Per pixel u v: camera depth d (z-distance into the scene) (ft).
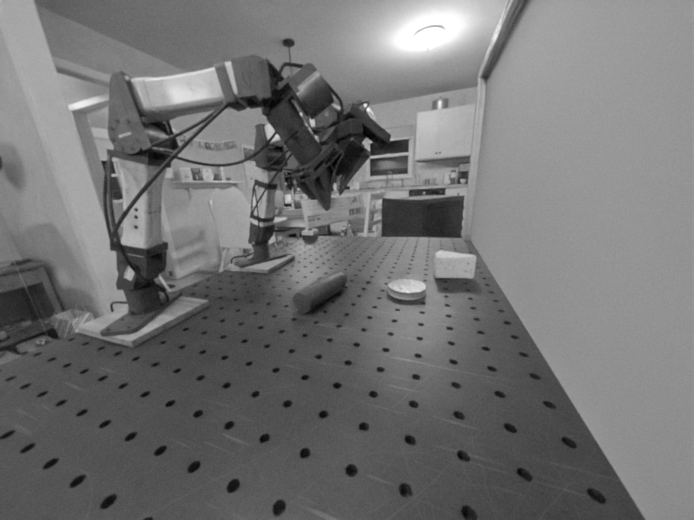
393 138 15.707
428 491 0.760
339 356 1.391
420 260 3.027
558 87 1.305
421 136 14.312
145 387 1.248
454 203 6.630
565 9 1.279
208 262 11.588
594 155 0.975
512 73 2.159
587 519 0.677
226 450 0.917
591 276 0.950
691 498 0.560
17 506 0.784
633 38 0.811
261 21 7.387
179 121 9.942
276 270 2.974
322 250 3.806
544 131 1.444
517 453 0.849
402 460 0.849
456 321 1.668
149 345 1.604
